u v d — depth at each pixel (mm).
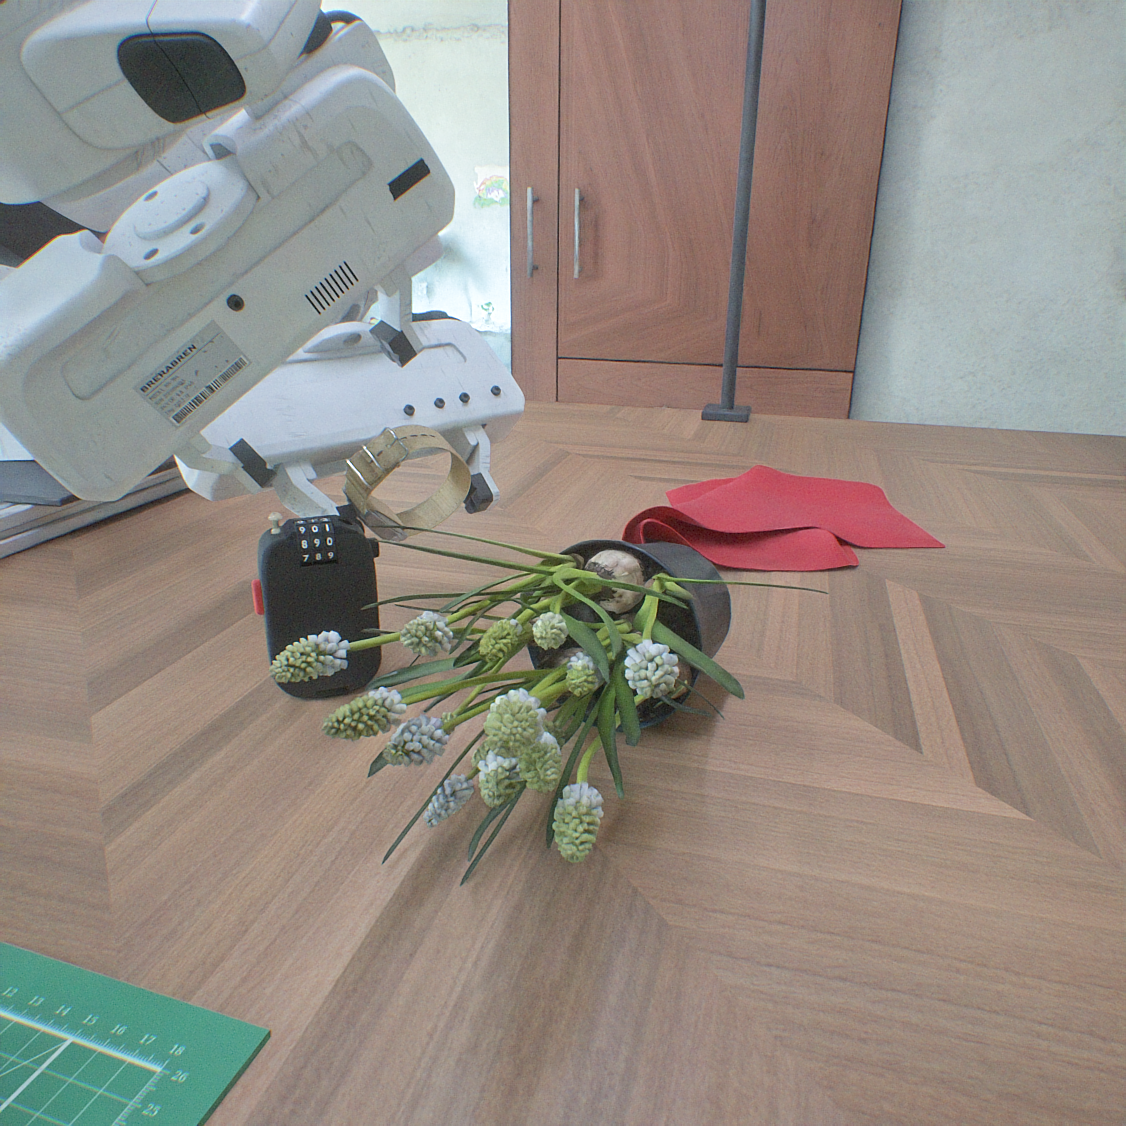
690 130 1568
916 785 359
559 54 1587
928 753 382
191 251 300
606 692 336
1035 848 322
